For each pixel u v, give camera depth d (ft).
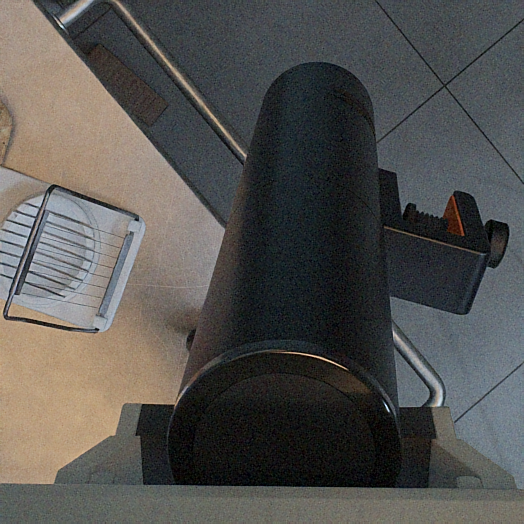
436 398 2.812
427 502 0.787
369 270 1.061
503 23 5.548
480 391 5.600
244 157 2.749
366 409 0.853
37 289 2.556
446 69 5.531
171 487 0.809
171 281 2.680
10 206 2.596
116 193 2.662
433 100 5.530
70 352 2.665
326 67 1.756
